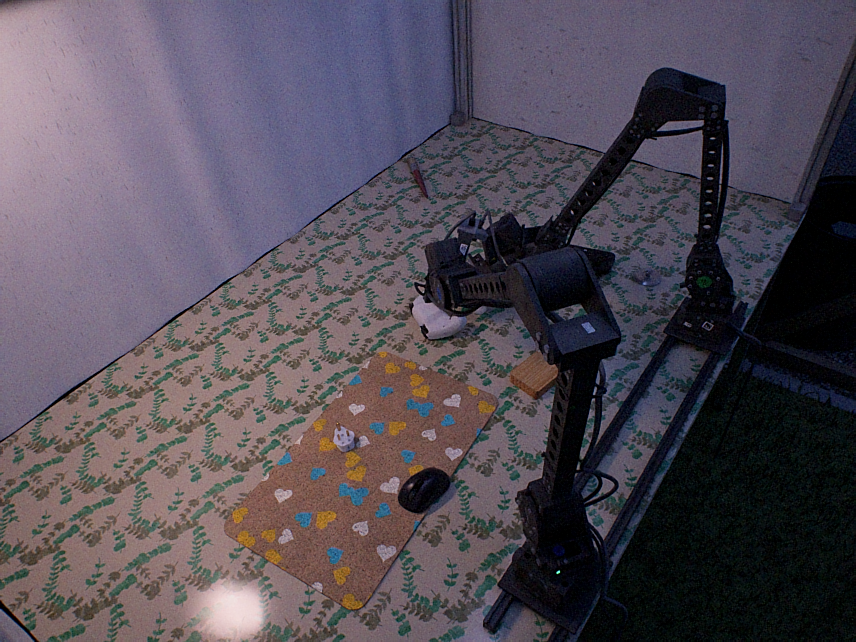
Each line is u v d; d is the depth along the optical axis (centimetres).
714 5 165.2
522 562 100.9
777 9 157.5
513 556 102.3
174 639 104.3
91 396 142.8
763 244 170.0
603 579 102.9
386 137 201.5
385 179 202.6
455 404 135.7
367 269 170.5
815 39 156.8
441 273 116.8
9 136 115.4
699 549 197.8
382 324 155.0
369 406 136.4
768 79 167.4
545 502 92.8
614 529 112.0
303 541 114.9
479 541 113.8
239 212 164.8
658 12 173.9
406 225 184.1
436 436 130.0
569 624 100.3
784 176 179.9
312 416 135.8
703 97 109.5
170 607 108.0
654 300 156.5
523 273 72.5
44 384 139.0
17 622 181.7
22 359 132.9
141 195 140.4
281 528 117.0
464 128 224.3
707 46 171.8
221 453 130.1
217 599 108.6
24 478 128.1
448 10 203.6
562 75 200.8
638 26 178.9
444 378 141.1
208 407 138.9
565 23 190.4
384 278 167.5
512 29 201.4
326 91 173.5
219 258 165.4
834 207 257.9
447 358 145.9
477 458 126.2
